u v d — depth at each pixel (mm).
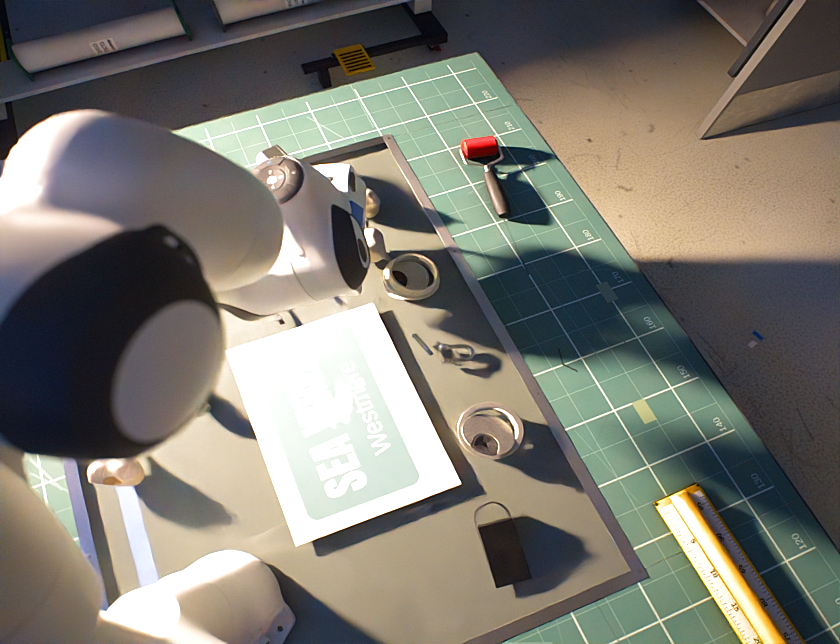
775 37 1644
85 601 277
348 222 579
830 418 1665
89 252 197
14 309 174
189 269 225
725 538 693
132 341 186
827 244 1933
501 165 958
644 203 2001
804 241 1937
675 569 687
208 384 230
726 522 711
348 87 1037
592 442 756
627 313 839
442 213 915
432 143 978
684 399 782
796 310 1821
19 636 230
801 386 1708
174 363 201
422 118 1004
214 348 228
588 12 2450
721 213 1985
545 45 2354
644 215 1979
